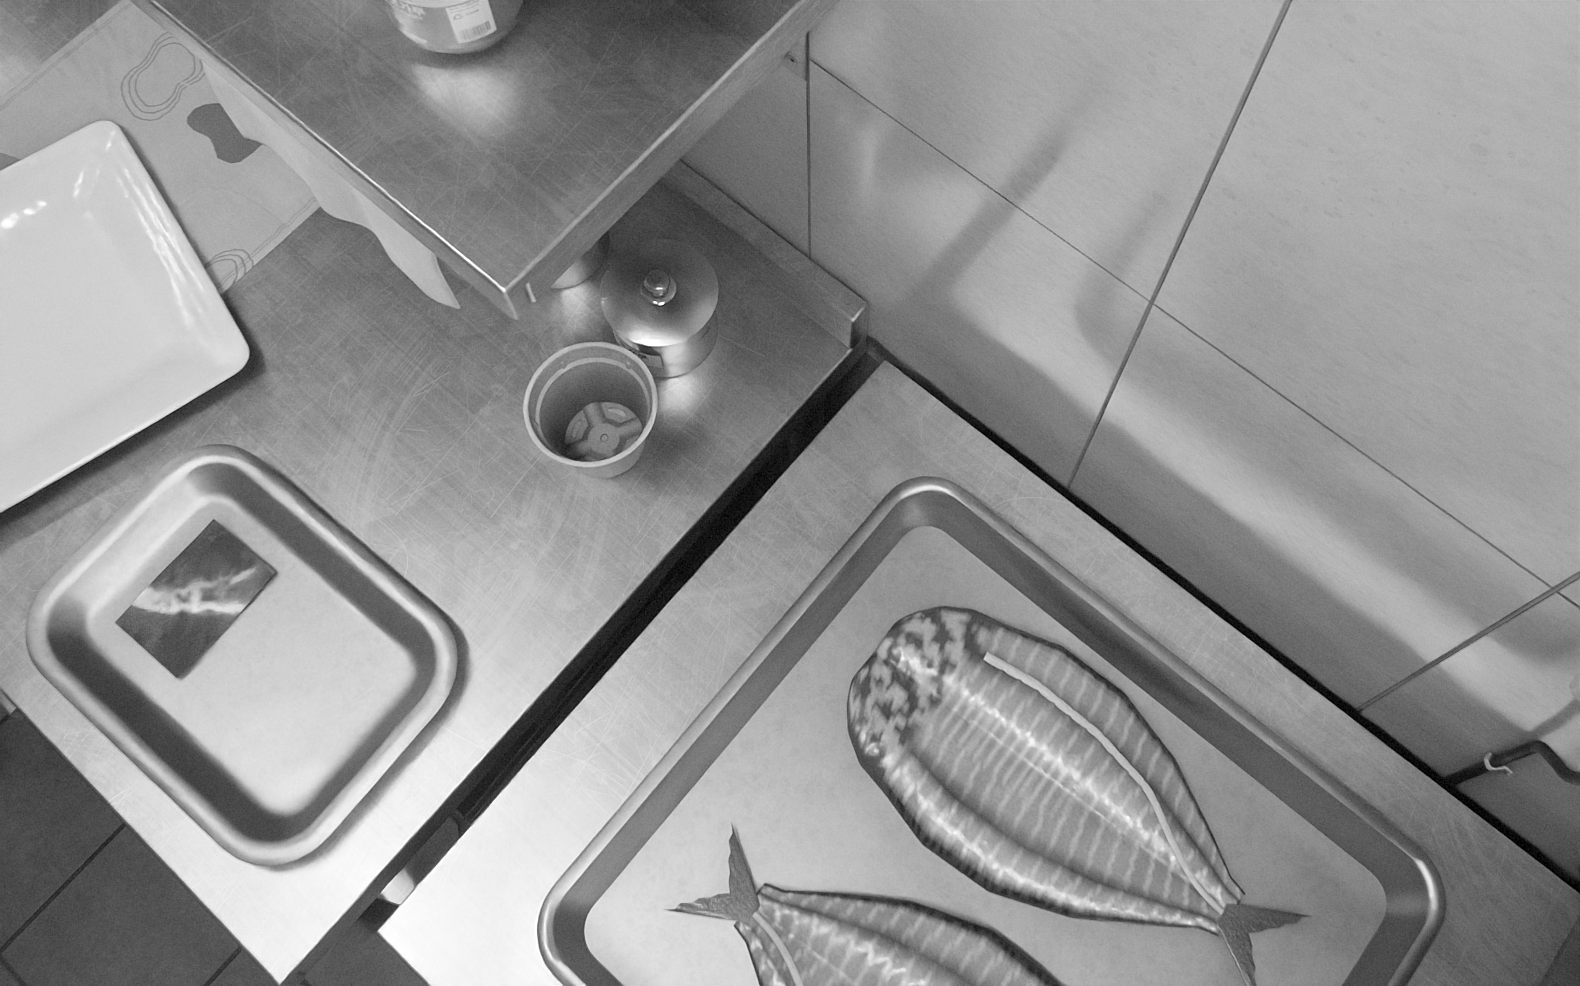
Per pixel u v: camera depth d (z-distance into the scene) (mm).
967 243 1058
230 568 1215
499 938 1044
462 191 798
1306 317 838
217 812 1125
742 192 1277
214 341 1286
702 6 847
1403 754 1185
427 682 1168
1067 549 1158
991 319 1122
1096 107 830
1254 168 773
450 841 1652
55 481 1254
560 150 808
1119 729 1079
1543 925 1047
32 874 1909
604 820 1077
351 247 1345
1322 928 1045
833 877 1059
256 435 1271
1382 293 775
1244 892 1051
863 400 1210
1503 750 1061
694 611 1139
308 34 839
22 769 1962
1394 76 658
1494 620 939
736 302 1321
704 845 1068
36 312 1311
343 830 1139
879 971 1017
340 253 1342
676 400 1283
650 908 1051
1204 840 1057
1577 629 881
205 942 1875
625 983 1031
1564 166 629
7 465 1243
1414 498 899
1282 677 1118
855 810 1078
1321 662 1165
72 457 1240
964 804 1055
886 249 1160
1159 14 736
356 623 1203
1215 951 1039
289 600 1210
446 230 788
